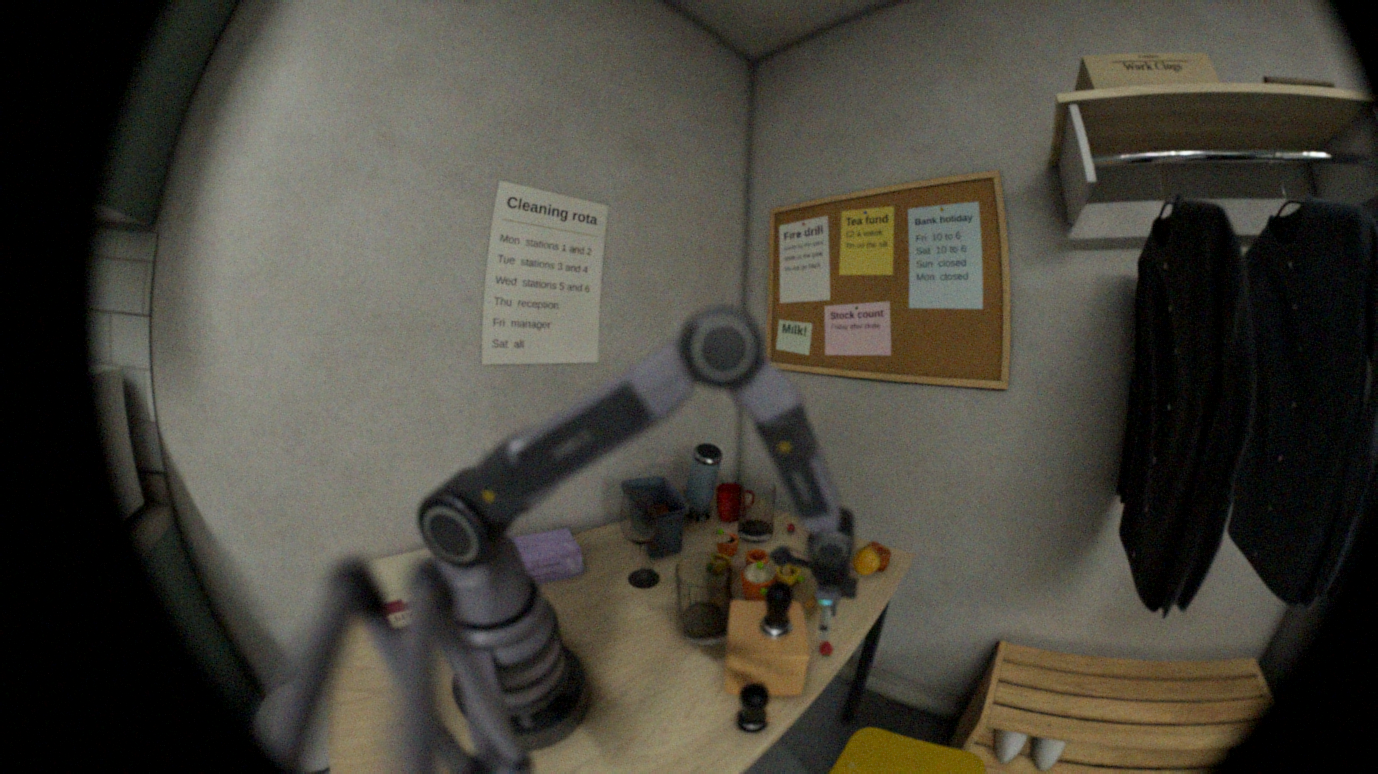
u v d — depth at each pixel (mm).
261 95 225
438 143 563
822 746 574
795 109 1216
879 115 996
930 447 847
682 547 779
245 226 252
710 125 1194
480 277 660
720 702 335
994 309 763
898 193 947
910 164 931
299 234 350
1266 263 231
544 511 735
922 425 869
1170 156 326
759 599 573
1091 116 444
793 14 1072
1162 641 280
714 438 1197
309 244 369
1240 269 167
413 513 495
